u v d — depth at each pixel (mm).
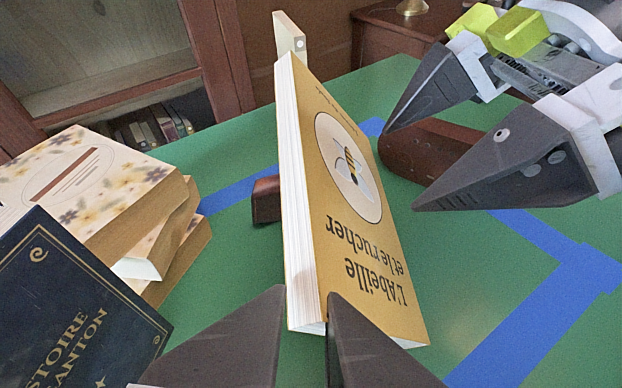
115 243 253
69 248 180
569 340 265
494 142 115
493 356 260
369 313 129
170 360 62
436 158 364
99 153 308
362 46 1139
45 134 577
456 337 273
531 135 102
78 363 195
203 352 66
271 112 565
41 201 263
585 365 251
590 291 292
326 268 116
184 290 327
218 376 59
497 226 352
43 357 172
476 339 271
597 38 112
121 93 604
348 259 134
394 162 410
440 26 940
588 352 257
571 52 127
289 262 120
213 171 460
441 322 283
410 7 1022
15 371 158
